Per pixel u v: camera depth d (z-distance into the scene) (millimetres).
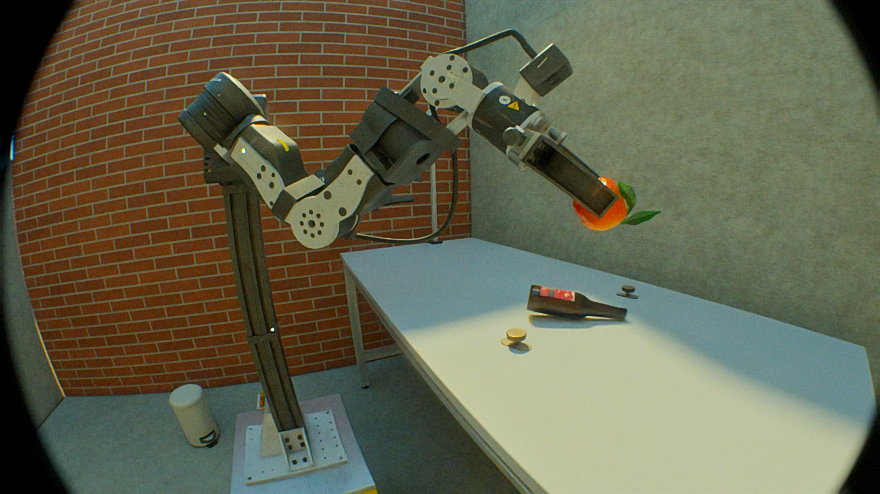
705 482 208
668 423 310
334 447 609
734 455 225
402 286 928
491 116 269
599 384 418
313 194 378
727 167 641
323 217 322
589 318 653
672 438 284
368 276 1041
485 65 1611
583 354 508
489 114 269
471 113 274
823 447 163
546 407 382
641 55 802
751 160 573
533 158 228
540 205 1392
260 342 519
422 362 529
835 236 385
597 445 301
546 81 248
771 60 444
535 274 1013
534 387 429
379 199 349
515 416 370
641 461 263
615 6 825
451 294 850
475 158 1854
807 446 180
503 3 1360
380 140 310
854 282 339
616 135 969
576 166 237
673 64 713
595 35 940
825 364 298
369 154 311
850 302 347
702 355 443
